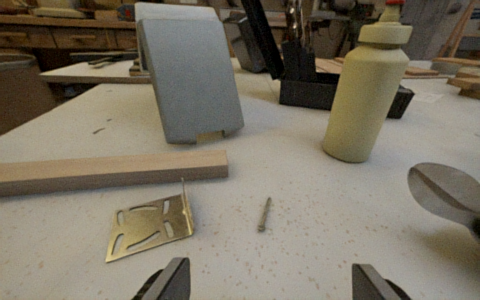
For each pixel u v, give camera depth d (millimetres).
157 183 222
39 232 168
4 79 1093
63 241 162
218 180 230
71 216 182
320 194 216
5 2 1731
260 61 672
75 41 1532
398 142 319
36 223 175
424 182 134
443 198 137
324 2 2603
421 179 133
